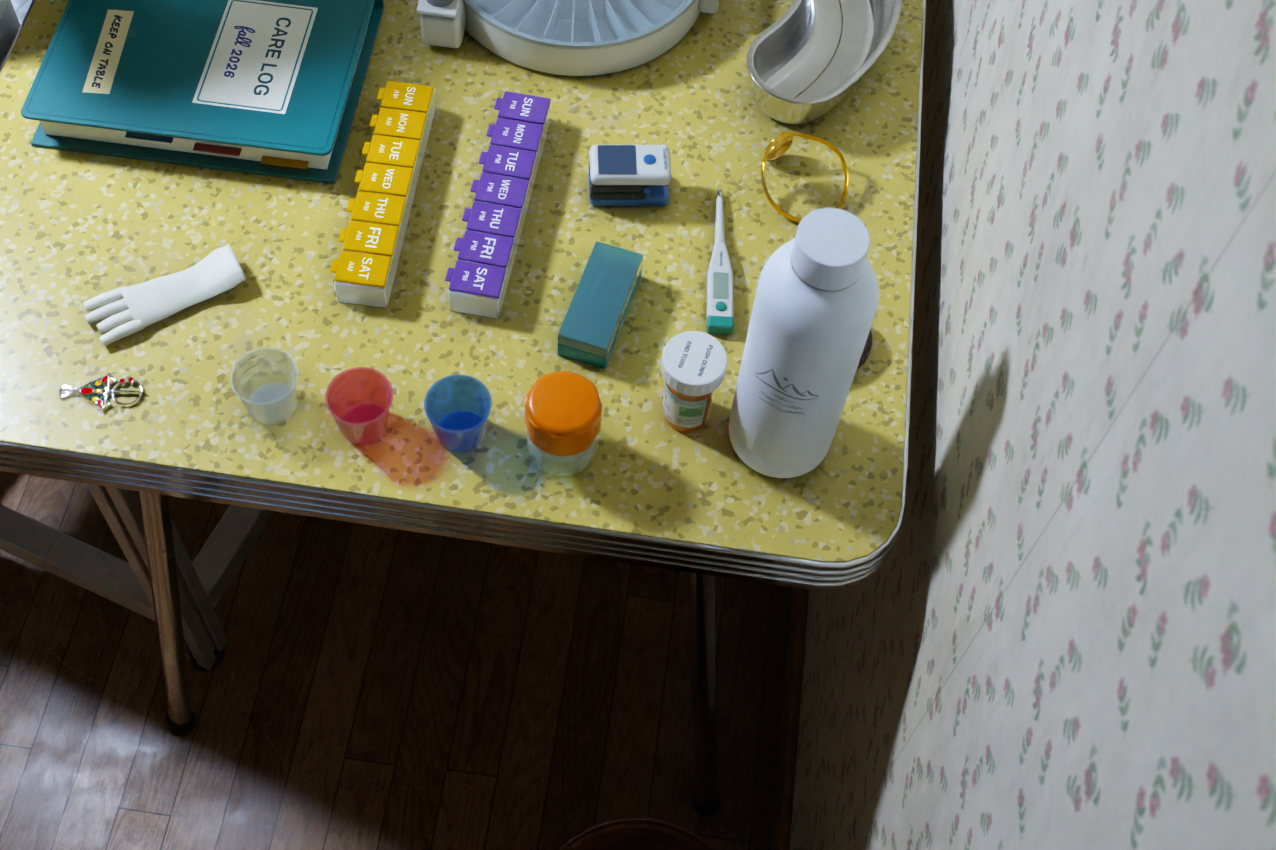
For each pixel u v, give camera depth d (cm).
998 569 80.1
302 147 107.7
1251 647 46.0
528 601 174.2
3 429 98.4
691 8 117.4
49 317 103.1
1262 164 50.6
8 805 159.3
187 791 161.0
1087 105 75.0
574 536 97.5
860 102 117.0
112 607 171.4
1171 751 51.4
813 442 94.8
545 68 116.1
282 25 113.7
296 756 163.5
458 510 97.1
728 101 116.4
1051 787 64.9
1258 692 45.0
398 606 173.1
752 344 89.4
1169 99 61.8
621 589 175.6
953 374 100.4
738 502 98.2
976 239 99.0
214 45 112.3
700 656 135.6
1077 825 60.5
